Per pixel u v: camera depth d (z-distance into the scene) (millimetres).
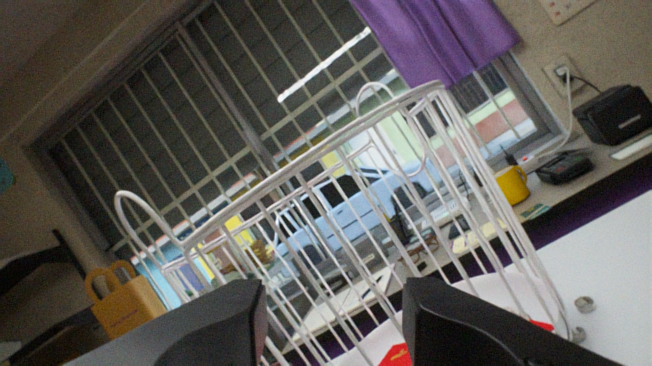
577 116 1186
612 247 597
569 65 1386
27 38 1817
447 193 1639
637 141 981
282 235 335
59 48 1885
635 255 545
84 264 2014
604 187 920
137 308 1723
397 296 1065
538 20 1419
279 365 1667
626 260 547
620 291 496
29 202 2043
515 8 1431
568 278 592
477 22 1425
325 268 1781
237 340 101
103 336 2045
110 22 1807
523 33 1435
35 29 1798
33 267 1988
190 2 1766
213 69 1816
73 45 1866
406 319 117
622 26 1365
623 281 510
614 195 937
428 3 1455
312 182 724
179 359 89
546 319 508
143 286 1780
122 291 1728
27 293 2124
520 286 570
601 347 432
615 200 938
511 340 86
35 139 2047
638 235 585
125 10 1782
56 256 1905
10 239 2103
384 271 1291
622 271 530
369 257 1485
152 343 87
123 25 1712
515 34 1406
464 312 99
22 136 2000
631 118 1041
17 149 2017
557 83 1402
